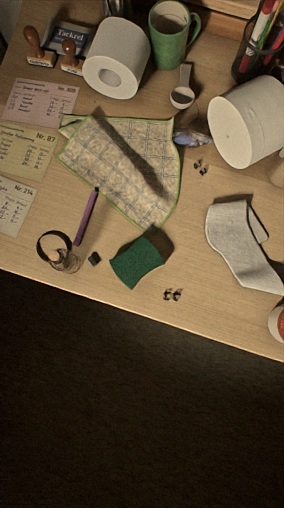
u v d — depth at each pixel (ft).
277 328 1.615
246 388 4.516
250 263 1.806
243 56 1.888
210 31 2.047
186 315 1.774
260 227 1.840
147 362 4.570
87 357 4.579
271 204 1.876
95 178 1.889
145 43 1.748
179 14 1.805
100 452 4.371
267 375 4.544
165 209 1.846
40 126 1.953
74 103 1.977
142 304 1.783
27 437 4.397
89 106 1.974
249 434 4.413
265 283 1.742
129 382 4.527
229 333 1.759
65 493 4.281
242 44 1.890
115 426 4.431
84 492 4.283
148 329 4.642
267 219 1.862
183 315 1.774
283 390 4.509
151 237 1.844
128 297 1.789
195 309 1.779
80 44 2.000
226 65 2.026
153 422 4.441
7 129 1.948
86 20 2.080
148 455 4.368
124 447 4.385
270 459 4.356
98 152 1.873
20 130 1.946
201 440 4.402
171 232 1.849
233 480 4.312
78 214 1.865
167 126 1.928
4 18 2.697
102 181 1.887
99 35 1.683
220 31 2.023
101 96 1.986
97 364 4.565
